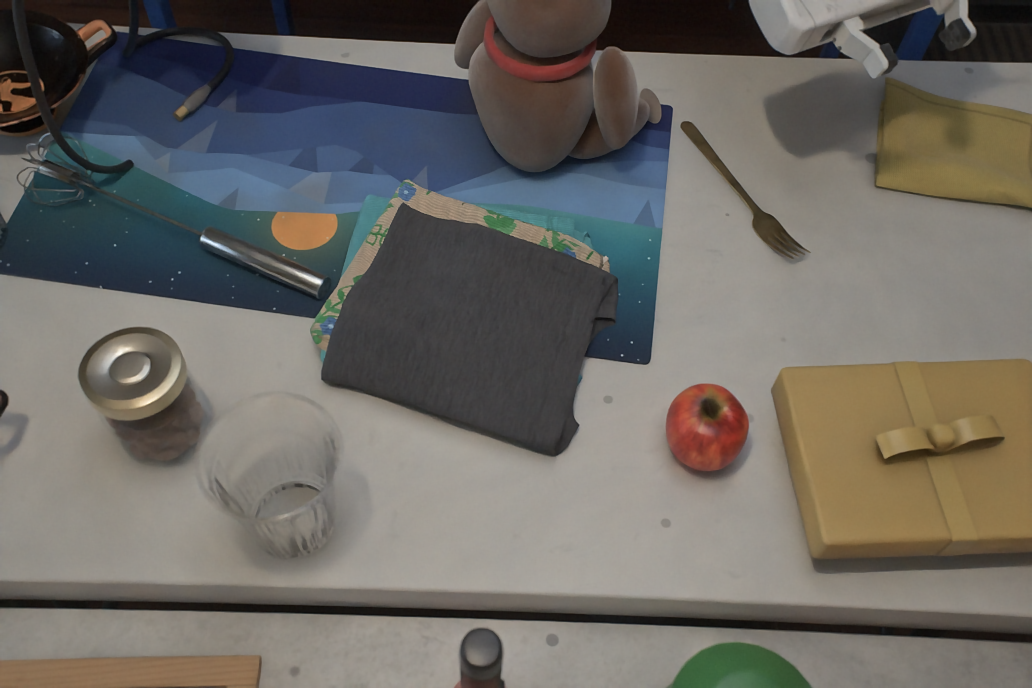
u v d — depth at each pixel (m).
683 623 1.338
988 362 0.791
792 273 0.916
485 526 0.771
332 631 0.763
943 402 0.770
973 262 0.929
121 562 0.747
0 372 0.832
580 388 0.841
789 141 1.007
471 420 0.794
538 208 0.944
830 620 0.774
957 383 0.780
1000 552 0.735
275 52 1.053
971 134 1.011
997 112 1.027
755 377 0.853
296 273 0.866
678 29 2.213
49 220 0.916
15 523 0.761
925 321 0.891
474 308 0.837
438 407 0.799
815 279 0.913
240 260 0.876
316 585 0.742
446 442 0.809
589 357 0.859
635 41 2.187
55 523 0.762
